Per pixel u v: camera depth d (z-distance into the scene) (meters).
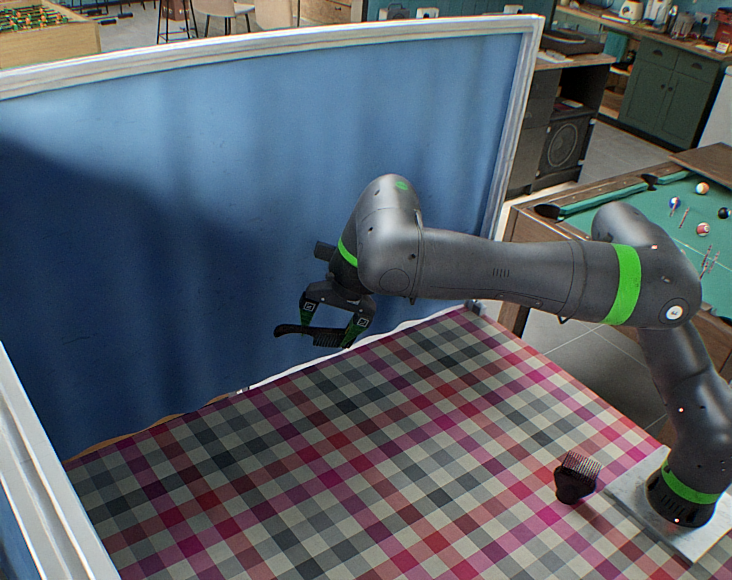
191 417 1.453
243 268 1.305
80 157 0.978
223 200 1.182
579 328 3.204
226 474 1.336
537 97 3.749
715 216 2.513
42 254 1.049
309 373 1.576
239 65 1.026
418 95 1.270
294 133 1.182
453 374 1.593
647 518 1.261
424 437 1.432
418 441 1.422
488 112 1.421
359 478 1.340
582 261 0.896
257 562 1.185
